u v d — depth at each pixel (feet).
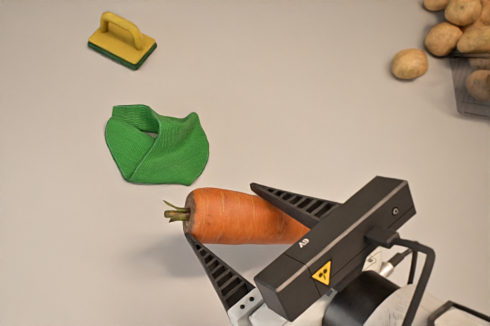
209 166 2.035
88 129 2.125
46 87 2.235
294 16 2.436
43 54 2.328
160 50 2.336
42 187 1.993
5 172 2.027
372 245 0.958
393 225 0.970
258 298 1.148
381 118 2.145
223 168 2.031
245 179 2.006
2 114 2.165
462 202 1.952
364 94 2.207
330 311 1.026
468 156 2.052
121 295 1.783
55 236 1.893
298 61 2.299
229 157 2.055
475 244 1.868
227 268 1.260
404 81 2.240
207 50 2.334
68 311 1.757
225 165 2.037
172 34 2.384
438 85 2.228
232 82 2.243
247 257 1.849
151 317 1.746
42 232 1.901
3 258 1.852
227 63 2.296
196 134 2.096
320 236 0.946
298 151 2.067
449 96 2.199
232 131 2.117
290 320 0.913
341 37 2.369
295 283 0.890
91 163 2.045
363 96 2.201
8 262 1.844
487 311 1.749
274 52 2.326
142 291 1.790
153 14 2.448
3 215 1.935
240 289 1.201
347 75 2.258
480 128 2.117
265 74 2.264
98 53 2.329
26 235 1.895
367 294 0.986
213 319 1.741
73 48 2.345
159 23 2.419
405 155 2.055
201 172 2.011
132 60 2.227
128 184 1.998
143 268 1.831
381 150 2.068
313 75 2.259
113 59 2.290
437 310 0.851
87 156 2.061
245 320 1.150
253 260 1.843
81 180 2.007
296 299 0.902
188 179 1.965
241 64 2.293
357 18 2.428
